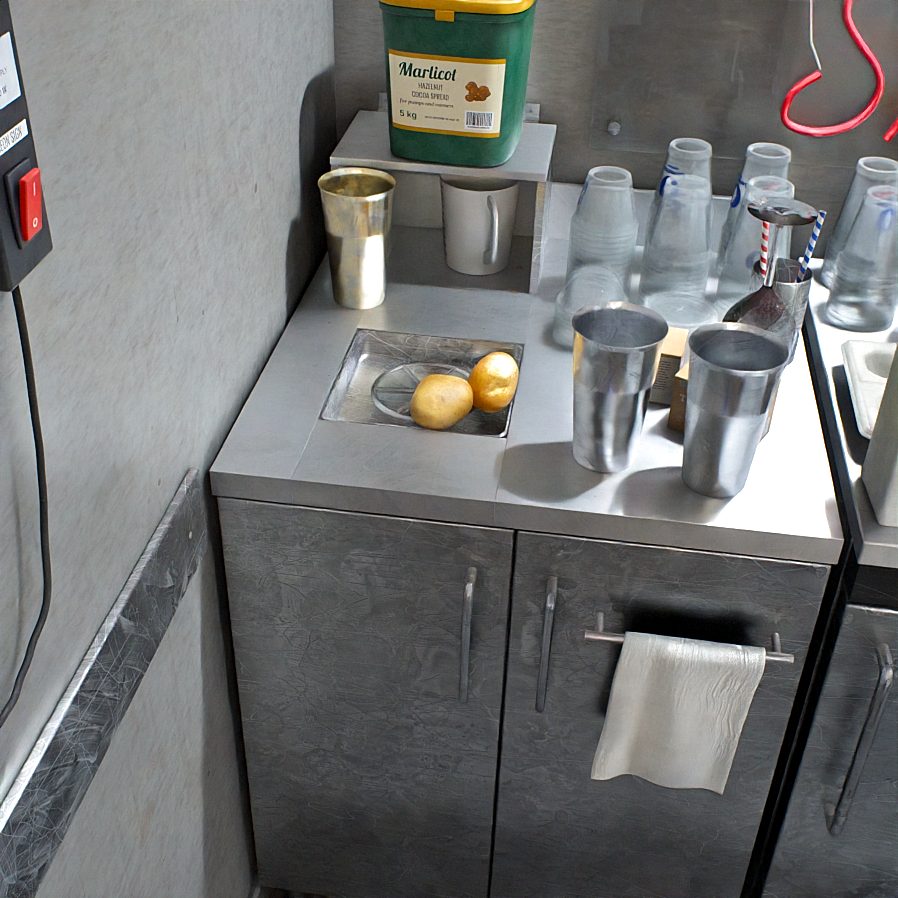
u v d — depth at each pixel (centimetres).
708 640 136.3
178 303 119.9
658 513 128.2
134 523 114.1
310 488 131.9
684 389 138.0
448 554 134.7
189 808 142.1
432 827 163.1
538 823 159.3
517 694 145.9
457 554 134.5
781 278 154.5
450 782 157.2
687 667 132.1
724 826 154.1
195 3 115.8
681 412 139.7
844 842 152.8
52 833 99.3
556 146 178.6
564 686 143.9
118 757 116.4
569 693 144.5
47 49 86.6
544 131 172.3
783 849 155.3
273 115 146.9
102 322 101.5
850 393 149.7
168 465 122.0
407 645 143.9
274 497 133.4
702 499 130.5
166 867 135.5
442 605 139.3
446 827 162.6
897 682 136.0
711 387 122.2
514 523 130.5
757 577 130.1
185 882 143.6
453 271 175.3
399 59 153.1
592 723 146.9
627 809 155.0
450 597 138.4
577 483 132.3
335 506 132.9
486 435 139.8
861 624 131.9
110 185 100.2
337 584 139.9
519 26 149.7
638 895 164.9
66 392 95.8
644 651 132.3
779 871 157.9
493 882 168.1
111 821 116.3
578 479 133.0
